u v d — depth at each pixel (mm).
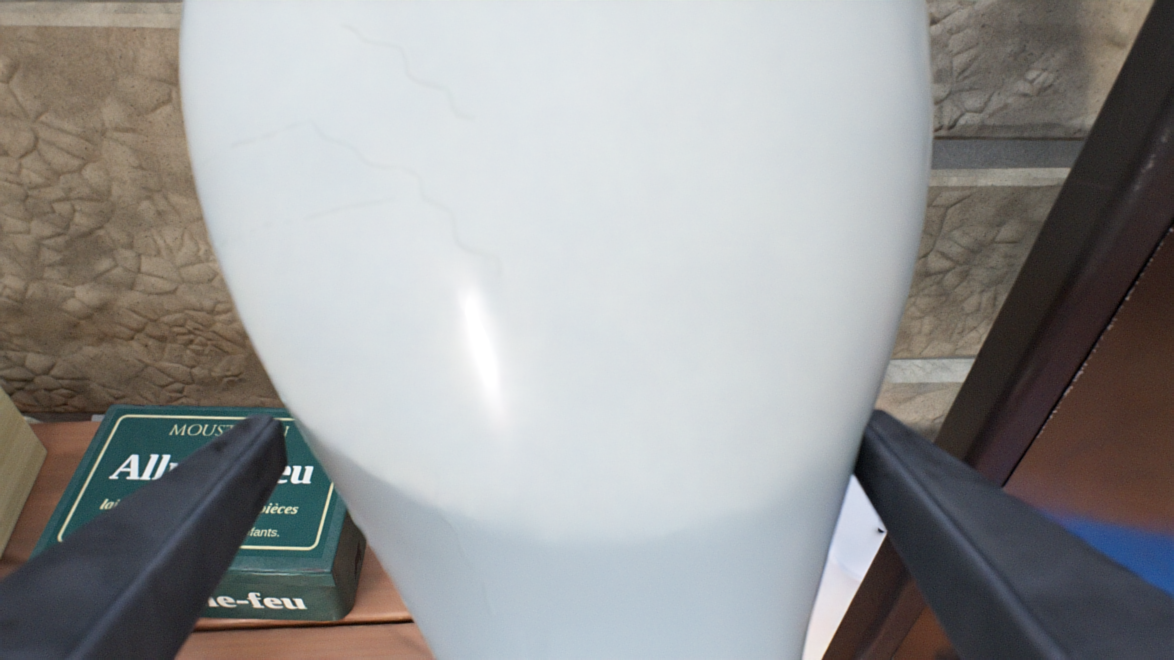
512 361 83
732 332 85
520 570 85
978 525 80
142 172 366
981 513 82
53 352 449
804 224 88
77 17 319
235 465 95
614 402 83
